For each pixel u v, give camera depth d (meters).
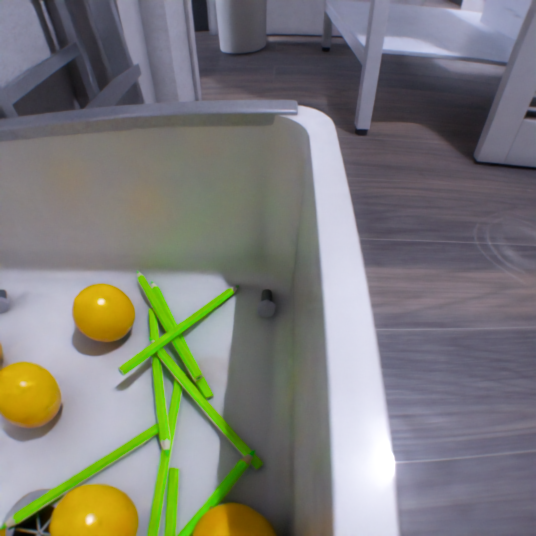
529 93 0.699
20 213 0.391
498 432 0.420
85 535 0.206
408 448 0.416
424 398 0.461
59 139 0.320
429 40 0.880
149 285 0.428
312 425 0.179
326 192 0.225
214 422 0.318
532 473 0.380
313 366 0.192
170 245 0.422
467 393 0.461
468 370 0.485
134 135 0.319
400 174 0.816
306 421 0.206
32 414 0.279
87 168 0.345
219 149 0.329
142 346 0.385
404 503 0.371
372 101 0.864
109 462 0.292
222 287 0.439
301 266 0.302
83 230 0.408
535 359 0.489
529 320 0.537
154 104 0.315
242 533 0.218
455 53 0.803
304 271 0.273
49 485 0.281
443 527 0.349
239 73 1.286
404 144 0.913
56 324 0.402
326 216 0.210
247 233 0.404
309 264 0.240
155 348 0.349
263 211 0.380
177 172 0.348
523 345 0.507
